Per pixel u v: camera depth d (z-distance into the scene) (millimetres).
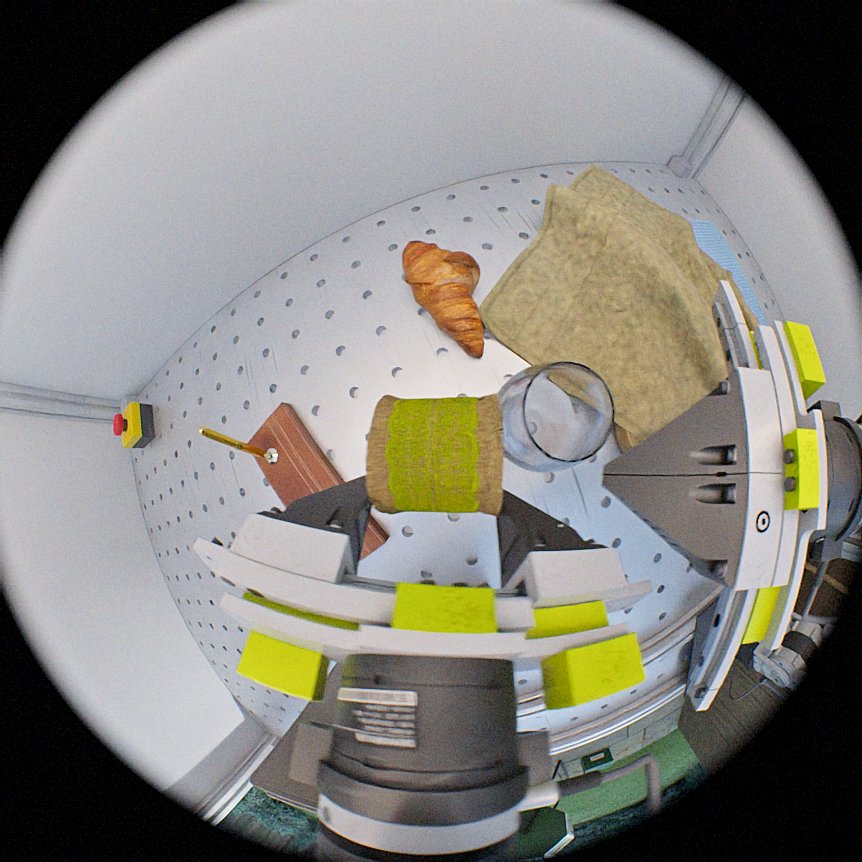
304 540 87
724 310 76
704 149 135
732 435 60
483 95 152
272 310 317
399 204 301
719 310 78
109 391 299
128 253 147
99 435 292
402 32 63
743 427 56
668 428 84
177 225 169
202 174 135
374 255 299
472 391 268
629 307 211
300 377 300
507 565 115
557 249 249
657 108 112
